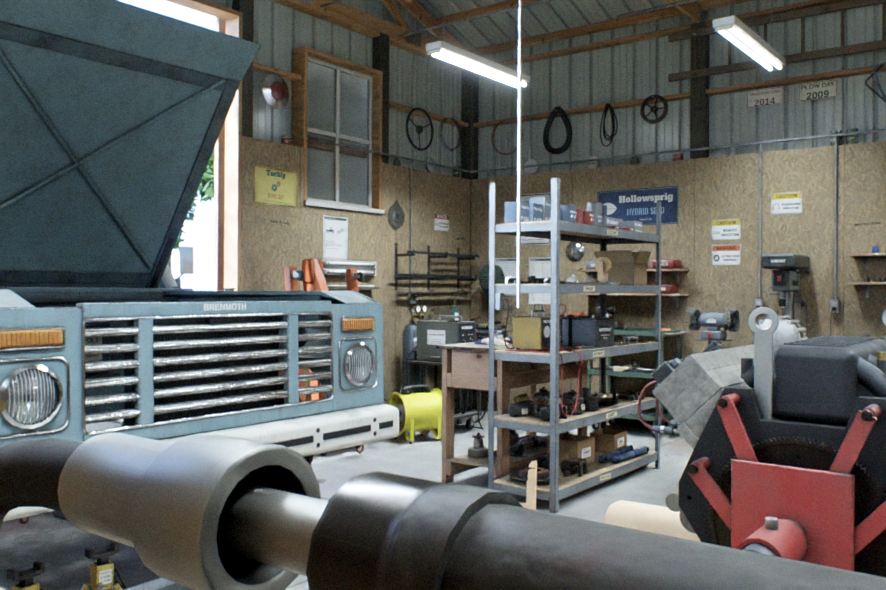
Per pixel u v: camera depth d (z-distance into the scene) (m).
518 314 8.358
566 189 8.032
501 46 8.597
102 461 0.123
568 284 4.739
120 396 2.933
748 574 0.068
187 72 4.119
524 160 8.490
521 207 4.891
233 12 6.225
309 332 4.064
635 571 0.072
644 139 7.692
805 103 6.836
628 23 7.723
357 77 7.696
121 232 4.420
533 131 8.423
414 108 7.966
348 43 7.430
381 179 7.582
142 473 0.116
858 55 6.594
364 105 7.774
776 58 6.193
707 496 1.648
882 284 6.163
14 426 2.639
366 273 7.325
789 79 6.817
